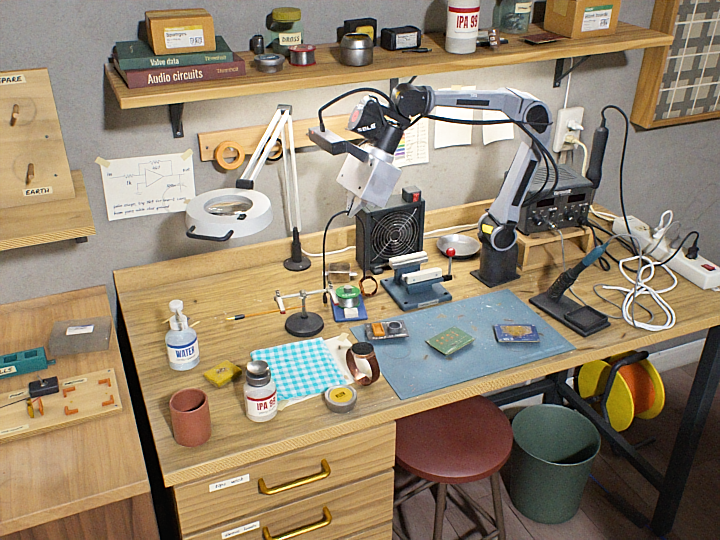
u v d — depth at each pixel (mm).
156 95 1255
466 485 2206
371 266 1716
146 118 1511
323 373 1395
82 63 1413
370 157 1438
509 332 1496
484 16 1711
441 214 1905
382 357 1443
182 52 1312
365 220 1649
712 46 1956
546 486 1993
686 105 2027
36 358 1392
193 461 1203
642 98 1986
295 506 1362
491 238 1618
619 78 1962
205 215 1252
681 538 2048
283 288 1670
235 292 1654
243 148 1607
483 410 1768
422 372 1403
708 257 2490
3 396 1324
